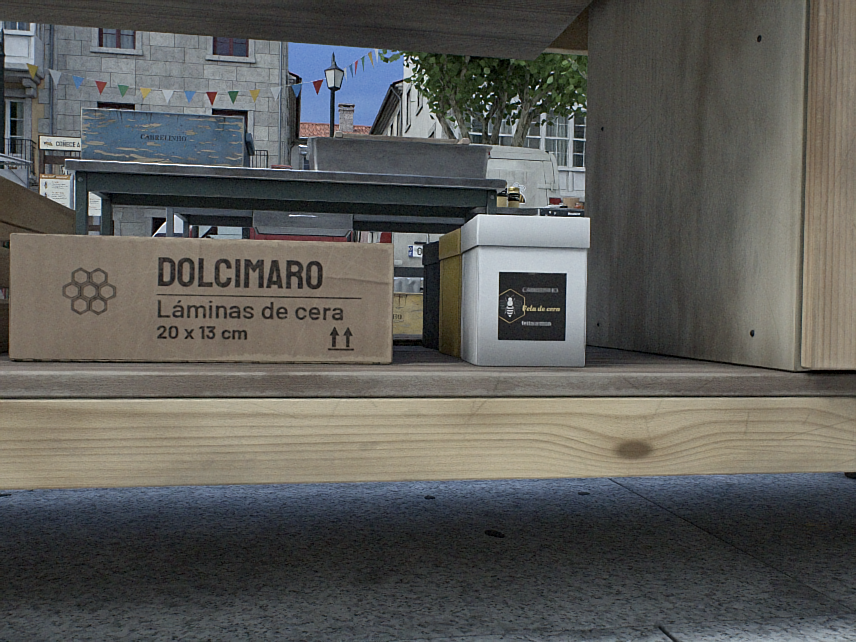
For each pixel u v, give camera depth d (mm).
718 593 786
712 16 758
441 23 1083
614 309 979
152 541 927
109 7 1045
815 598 777
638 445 597
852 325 613
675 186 826
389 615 715
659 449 600
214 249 624
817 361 608
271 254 629
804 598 776
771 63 663
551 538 967
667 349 839
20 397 523
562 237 643
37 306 609
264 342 630
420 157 2688
